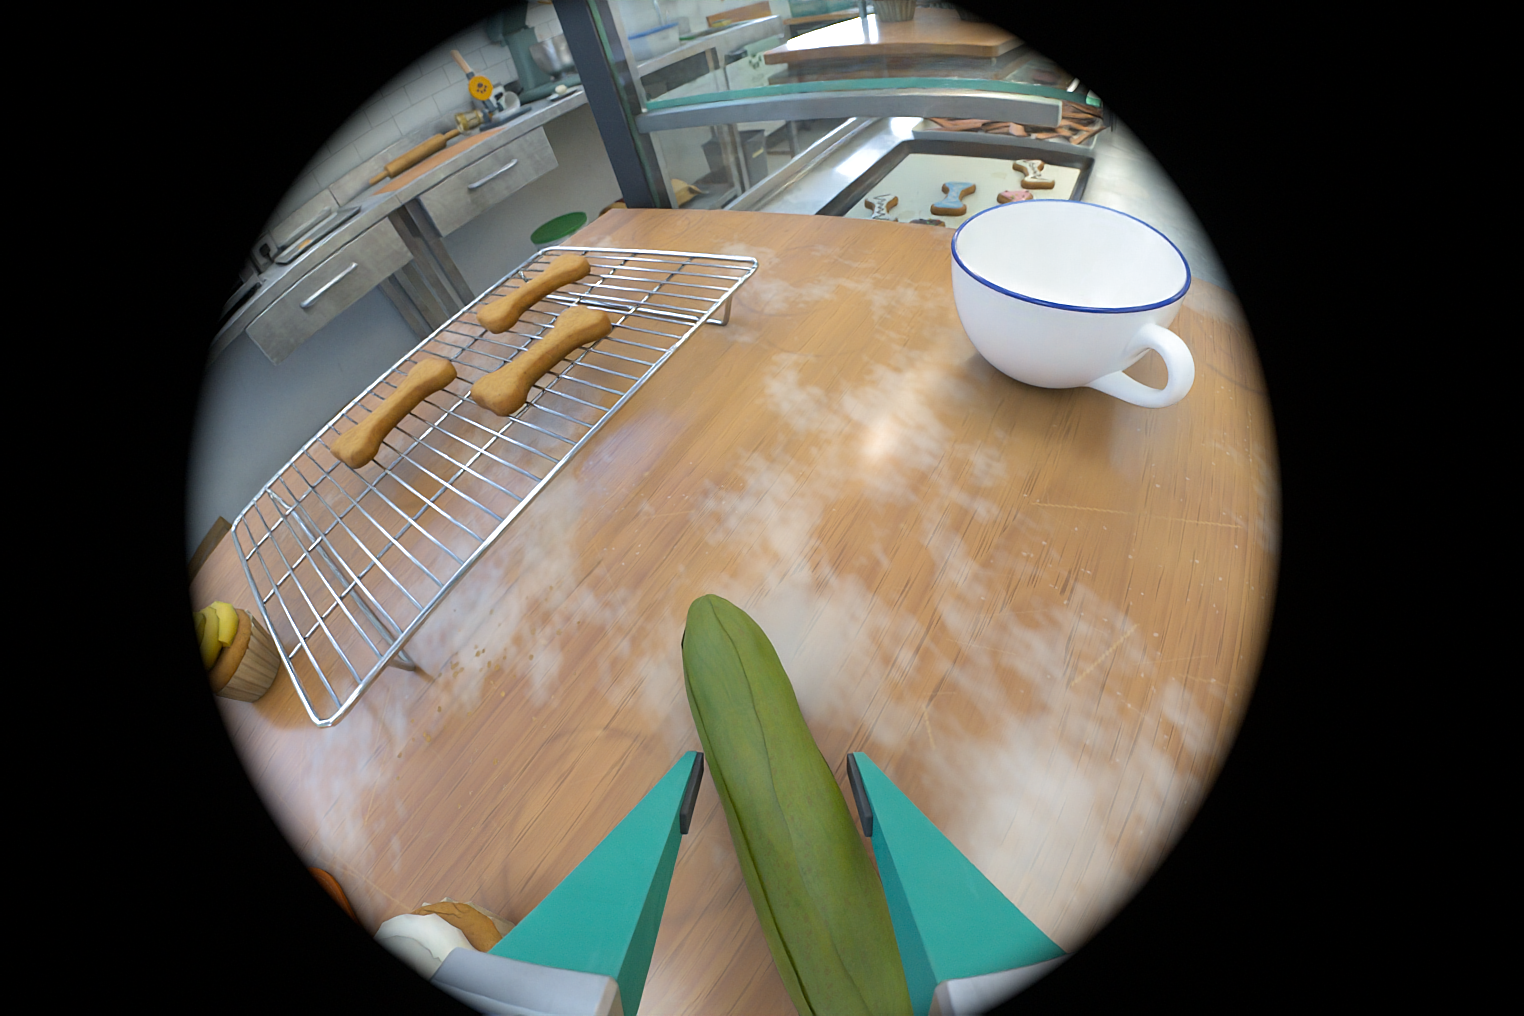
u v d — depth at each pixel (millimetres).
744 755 132
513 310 345
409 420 363
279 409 1666
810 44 415
